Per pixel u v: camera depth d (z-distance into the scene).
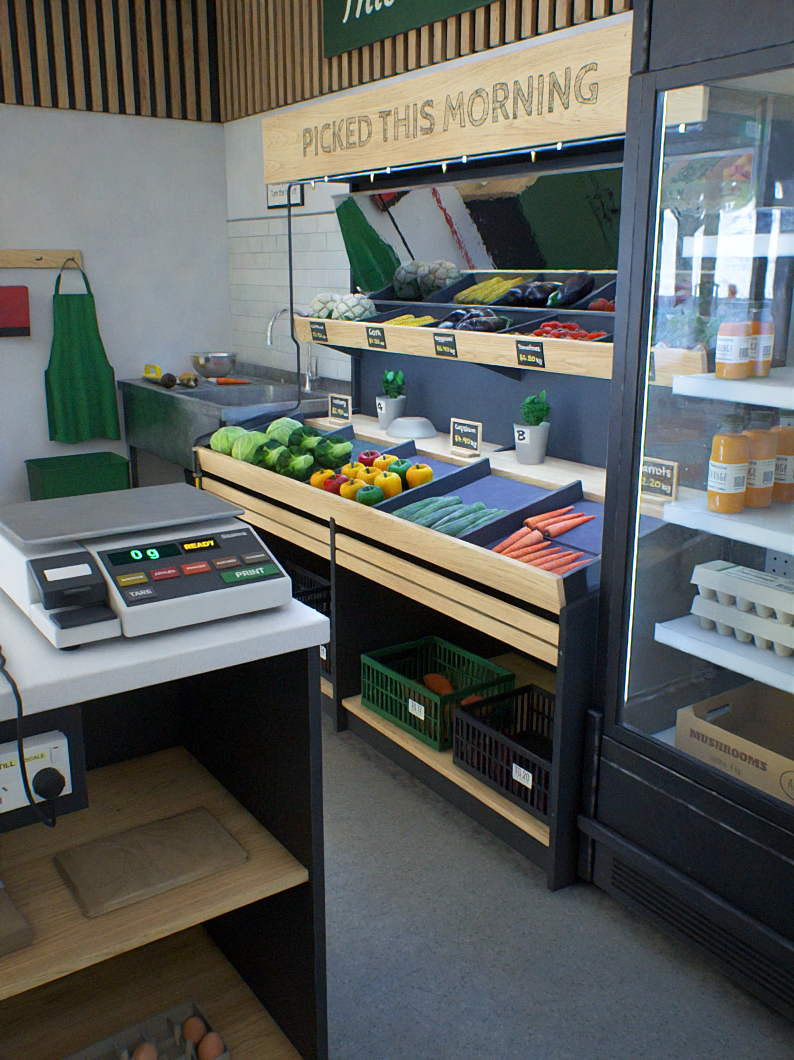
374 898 2.282
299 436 3.391
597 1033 1.880
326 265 4.145
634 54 1.864
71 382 4.541
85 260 4.526
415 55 3.417
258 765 1.674
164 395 4.225
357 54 3.701
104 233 4.549
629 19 2.674
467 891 2.308
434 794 2.733
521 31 3.007
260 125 4.459
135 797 1.783
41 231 4.392
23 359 4.464
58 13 4.217
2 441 4.488
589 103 2.284
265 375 4.737
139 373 4.783
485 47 3.131
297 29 4.026
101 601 1.401
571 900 2.276
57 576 1.349
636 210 1.906
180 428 4.144
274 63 4.221
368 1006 1.948
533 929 2.176
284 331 4.534
